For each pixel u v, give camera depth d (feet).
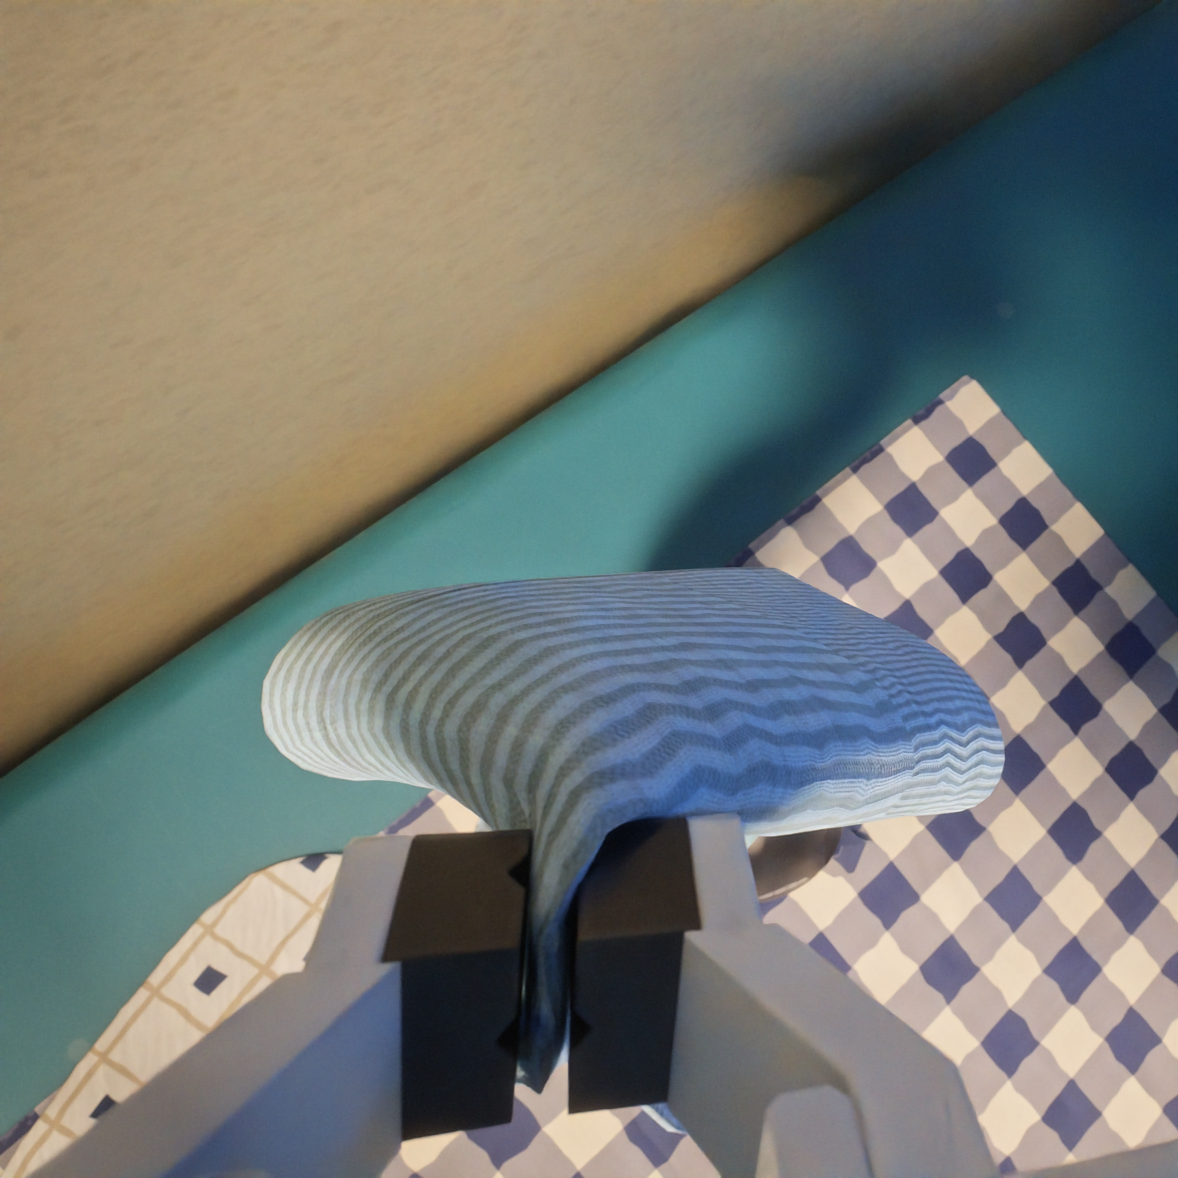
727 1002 0.251
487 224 1.228
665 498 1.427
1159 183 1.797
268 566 1.587
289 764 1.227
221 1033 0.210
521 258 1.352
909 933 1.352
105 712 1.211
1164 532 1.613
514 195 1.217
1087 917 1.415
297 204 0.968
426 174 1.068
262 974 1.155
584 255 1.472
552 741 0.308
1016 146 1.740
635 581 0.579
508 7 0.950
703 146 1.453
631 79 1.189
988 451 1.570
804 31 1.383
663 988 0.266
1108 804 1.468
